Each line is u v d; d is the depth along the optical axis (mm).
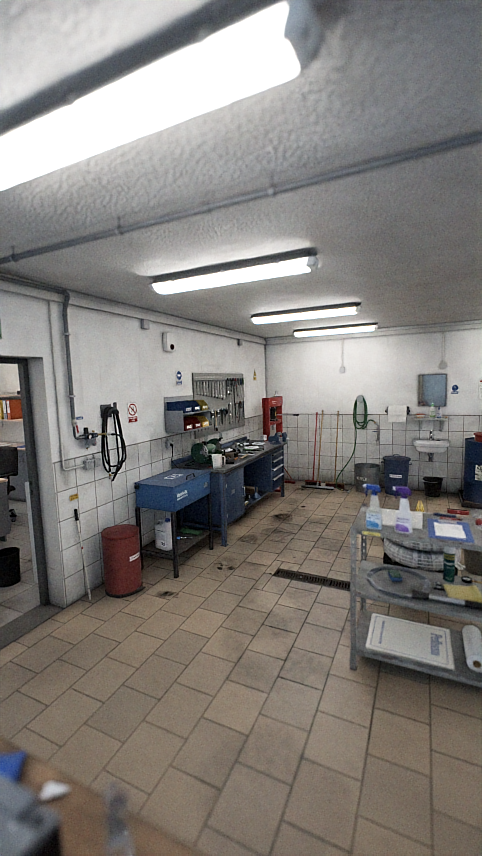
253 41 810
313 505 5639
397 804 1652
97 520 3502
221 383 5539
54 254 2323
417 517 2463
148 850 848
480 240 2309
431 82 1058
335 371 6558
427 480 5839
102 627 2930
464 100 1131
